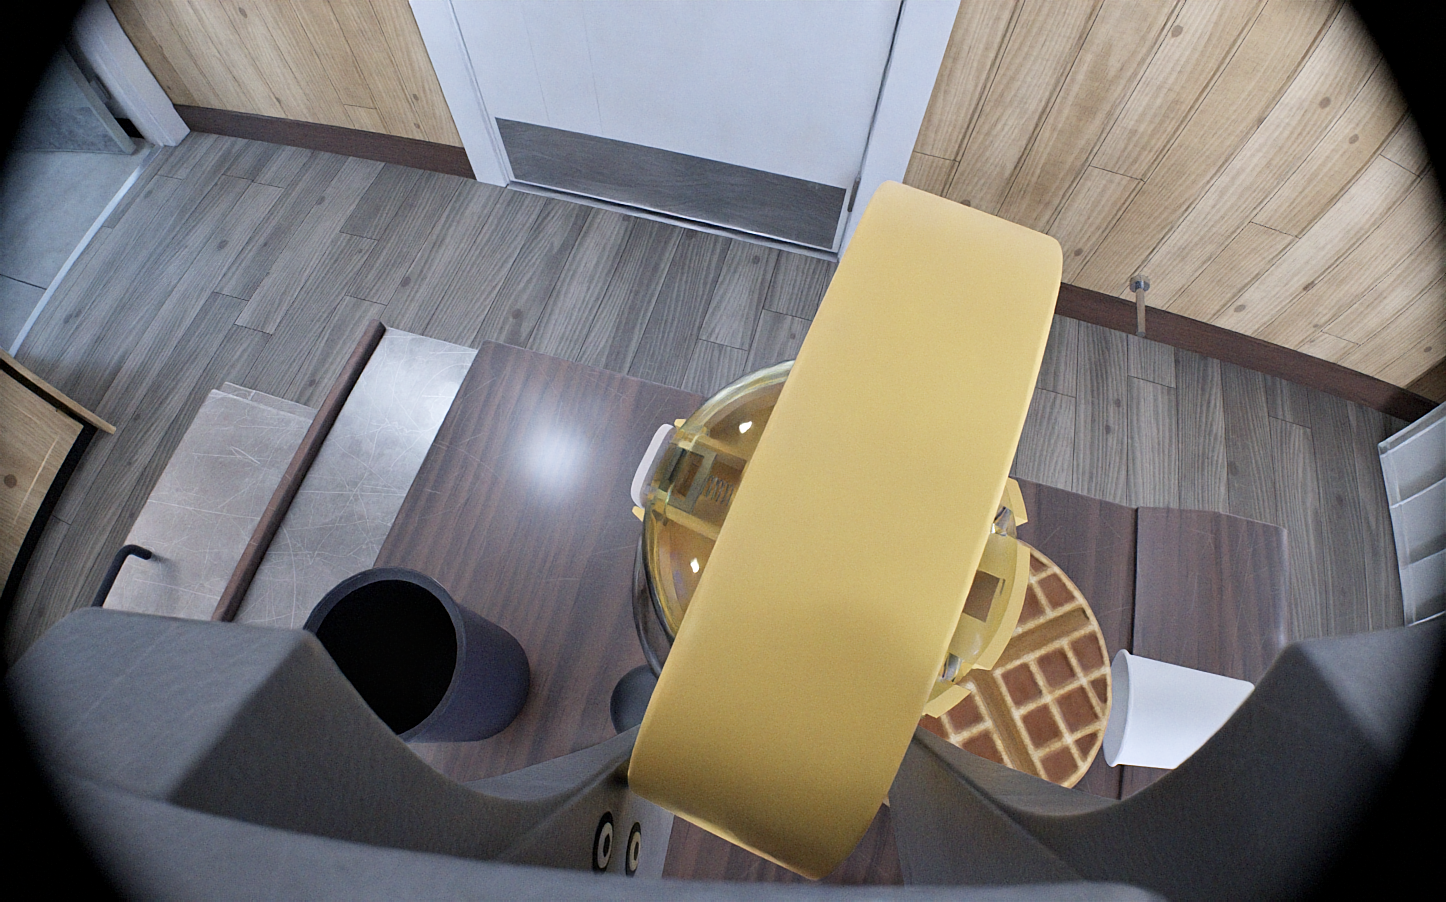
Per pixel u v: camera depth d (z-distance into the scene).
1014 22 1.213
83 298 1.888
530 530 0.494
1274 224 1.396
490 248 1.958
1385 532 1.597
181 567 0.663
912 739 0.107
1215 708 0.366
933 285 0.092
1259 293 1.584
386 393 0.574
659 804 0.090
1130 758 0.382
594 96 1.678
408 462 0.546
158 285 1.905
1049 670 0.385
